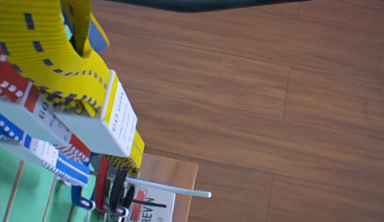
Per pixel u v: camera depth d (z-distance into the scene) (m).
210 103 1.636
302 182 1.561
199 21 1.726
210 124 1.614
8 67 0.159
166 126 1.609
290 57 1.691
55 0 0.100
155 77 1.660
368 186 1.560
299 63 1.684
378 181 1.565
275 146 1.595
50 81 0.128
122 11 1.734
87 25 0.133
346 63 1.688
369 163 1.582
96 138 0.200
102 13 1.730
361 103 1.644
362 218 1.528
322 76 1.671
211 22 1.726
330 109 1.636
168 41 1.701
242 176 1.564
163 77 1.661
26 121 0.197
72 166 0.366
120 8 1.737
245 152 1.587
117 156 0.252
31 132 0.219
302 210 1.534
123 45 1.694
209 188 1.551
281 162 1.579
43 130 0.206
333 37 1.717
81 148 0.257
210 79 1.661
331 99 1.647
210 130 1.608
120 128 0.202
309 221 1.524
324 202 1.542
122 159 0.249
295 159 1.583
